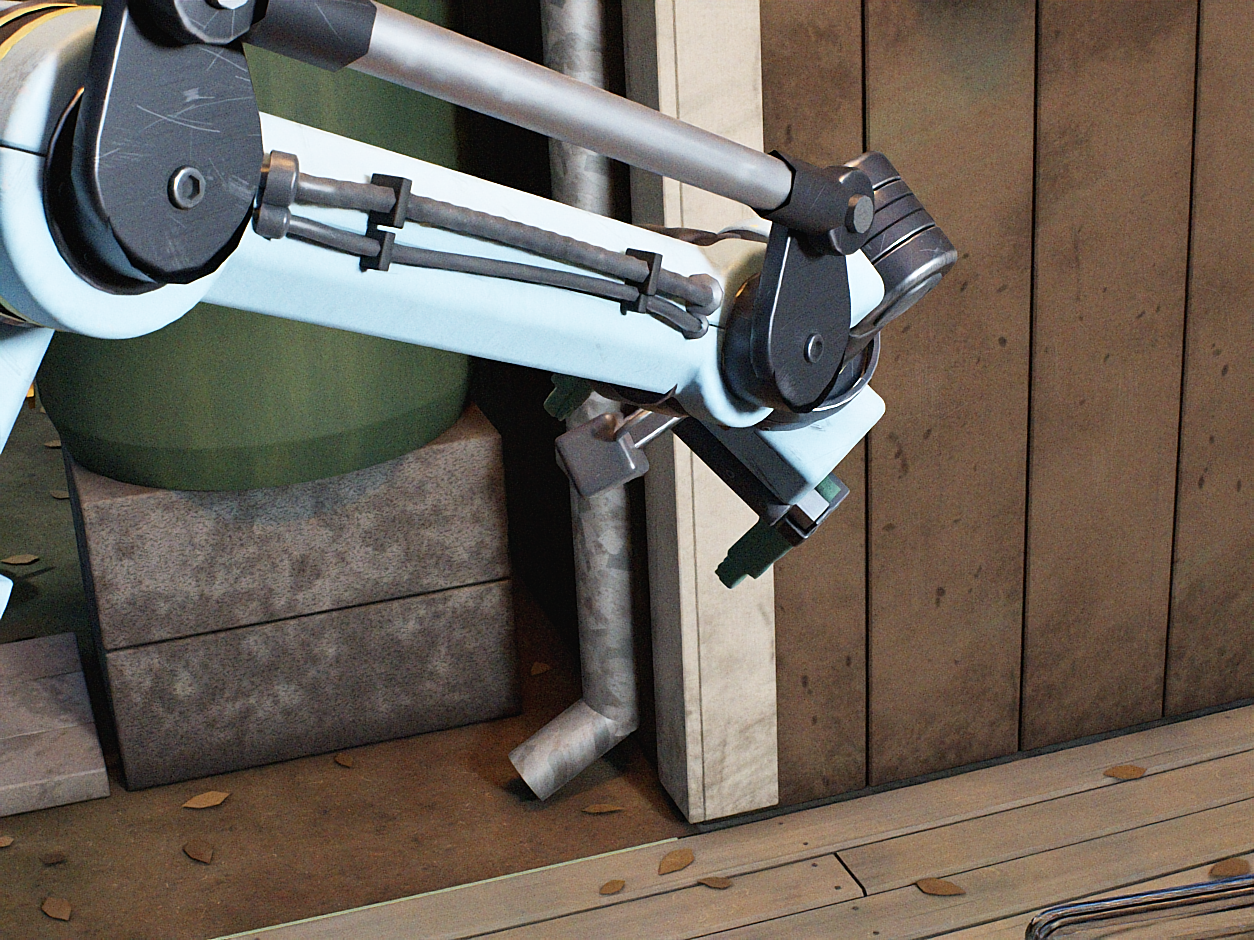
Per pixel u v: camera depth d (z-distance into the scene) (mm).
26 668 2760
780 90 2124
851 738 2433
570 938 2220
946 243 710
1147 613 2515
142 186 413
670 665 2349
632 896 2294
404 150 2333
